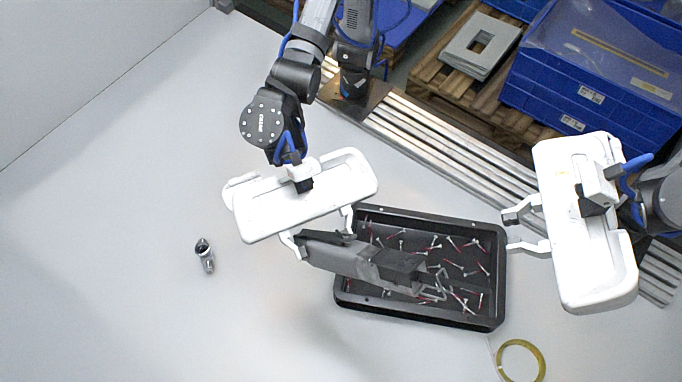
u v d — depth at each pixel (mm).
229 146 1123
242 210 675
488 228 963
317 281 972
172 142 1128
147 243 1010
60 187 1072
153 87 1206
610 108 1832
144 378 885
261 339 918
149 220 1034
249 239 671
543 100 1995
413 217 975
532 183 1043
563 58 1805
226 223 1031
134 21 1168
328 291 962
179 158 1108
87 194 1064
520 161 1109
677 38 1891
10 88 1008
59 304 949
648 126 1787
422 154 1077
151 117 1162
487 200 1045
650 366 896
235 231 1023
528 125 2076
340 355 905
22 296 956
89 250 1002
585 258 522
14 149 1090
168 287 965
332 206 695
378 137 1126
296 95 693
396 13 2378
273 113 635
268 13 2594
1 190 1068
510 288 966
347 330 926
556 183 570
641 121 1781
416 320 920
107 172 1090
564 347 912
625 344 914
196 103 1182
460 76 2203
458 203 1055
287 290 963
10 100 1022
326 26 716
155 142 1128
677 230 517
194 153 1114
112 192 1066
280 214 682
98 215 1040
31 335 921
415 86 2259
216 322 933
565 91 1901
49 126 1132
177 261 991
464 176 1051
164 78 1219
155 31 1235
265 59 1250
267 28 1302
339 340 918
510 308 947
